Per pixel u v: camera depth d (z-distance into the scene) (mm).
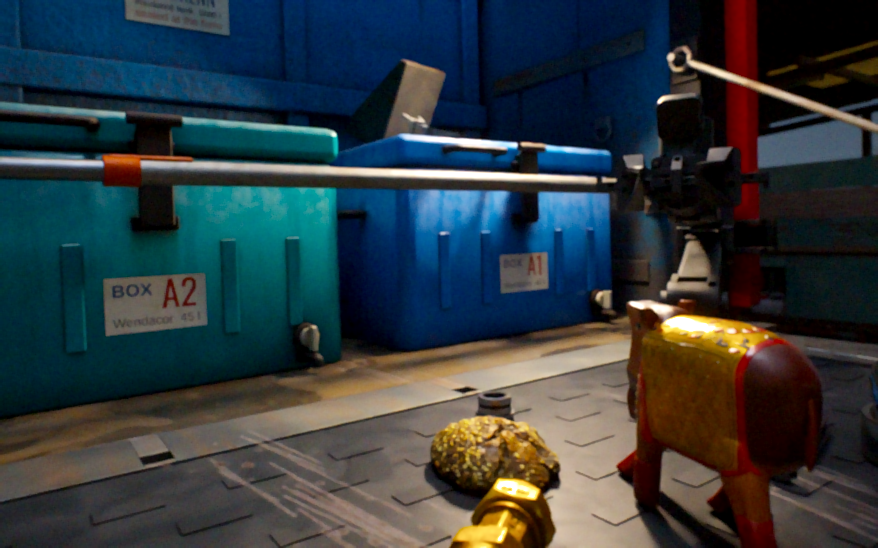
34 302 749
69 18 1238
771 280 6321
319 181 887
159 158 767
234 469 551
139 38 1313
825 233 3208
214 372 879
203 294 868
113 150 808
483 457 487
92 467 565
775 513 438
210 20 1397
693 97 657
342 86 1596
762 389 346
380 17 1660
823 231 3215
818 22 4926
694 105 660
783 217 3378
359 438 625
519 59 1750
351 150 1202
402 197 1065
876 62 6165
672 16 1305
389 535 419
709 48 1275
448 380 858
